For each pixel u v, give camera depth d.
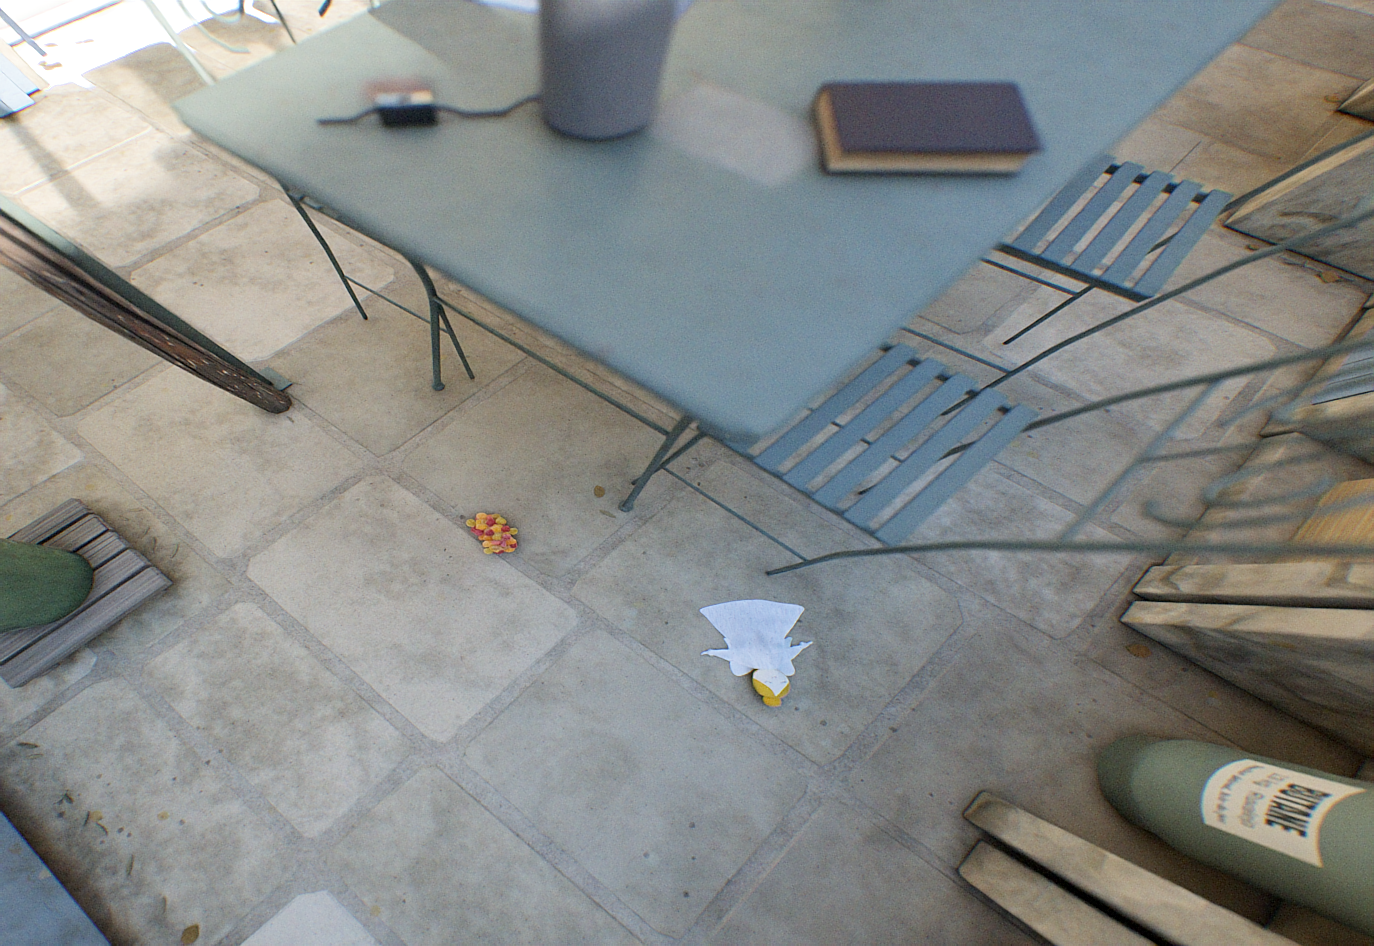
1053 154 0.403
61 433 1.167
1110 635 0.947
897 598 0.982
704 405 0.328
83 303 0.704
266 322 1.265
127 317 0.758
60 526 0.997
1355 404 0.971
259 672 0.962
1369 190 0.558
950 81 0.438
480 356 1.212
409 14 0.495
